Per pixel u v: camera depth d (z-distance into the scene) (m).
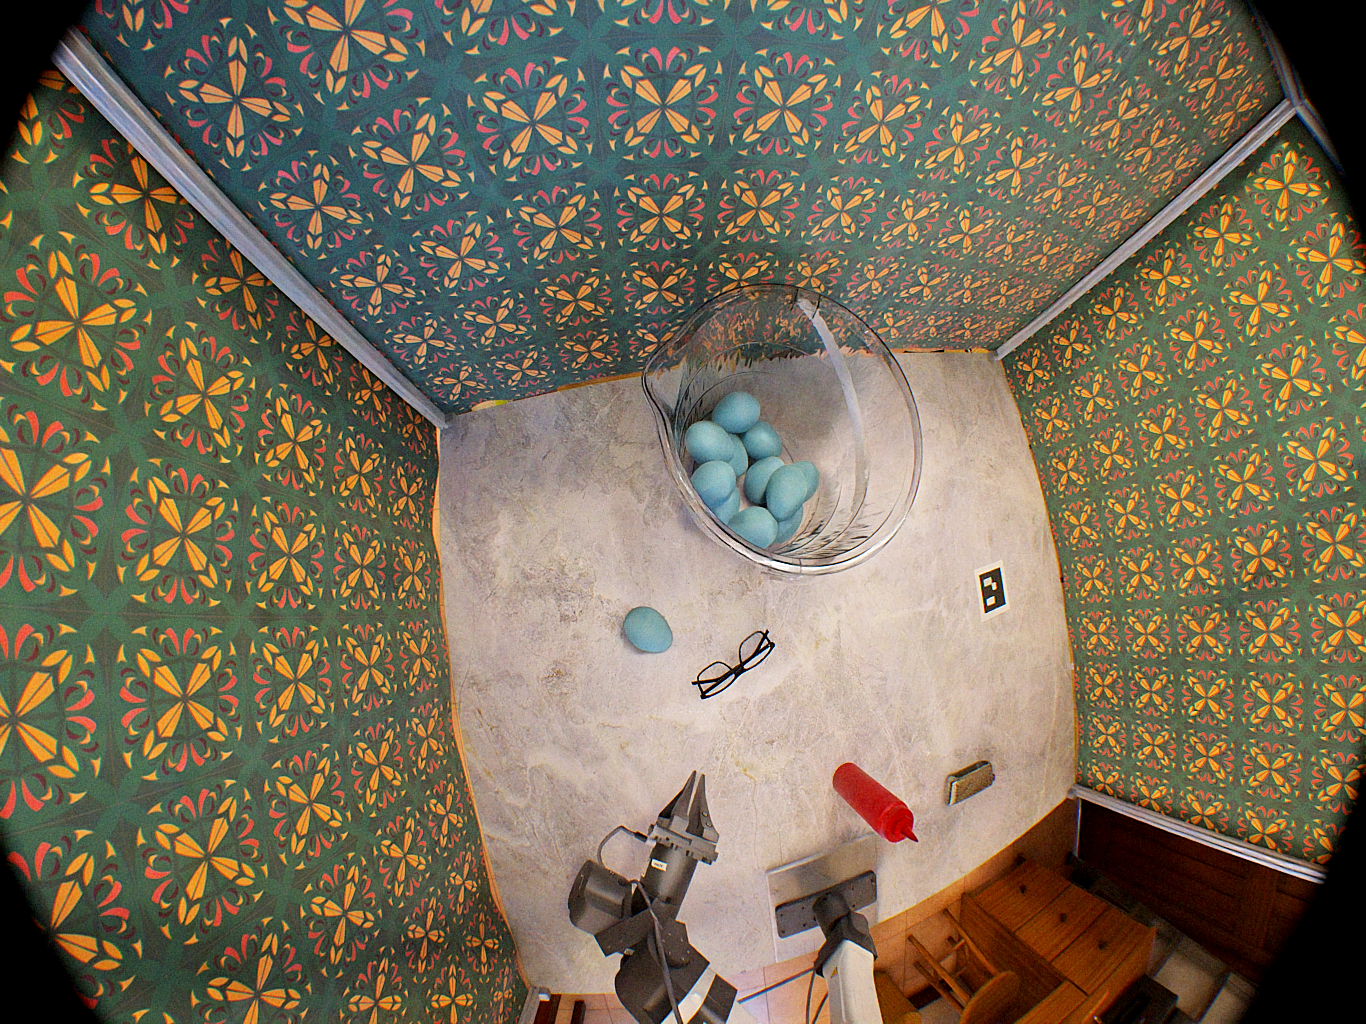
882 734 0.538
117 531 0.099
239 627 0.195
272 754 0.195
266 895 0.133
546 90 0.209
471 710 0.532
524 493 0.608
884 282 0.499
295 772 0.214
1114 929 0.443
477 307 0.414
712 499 0.508
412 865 0.313
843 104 0.236
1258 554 0.178
